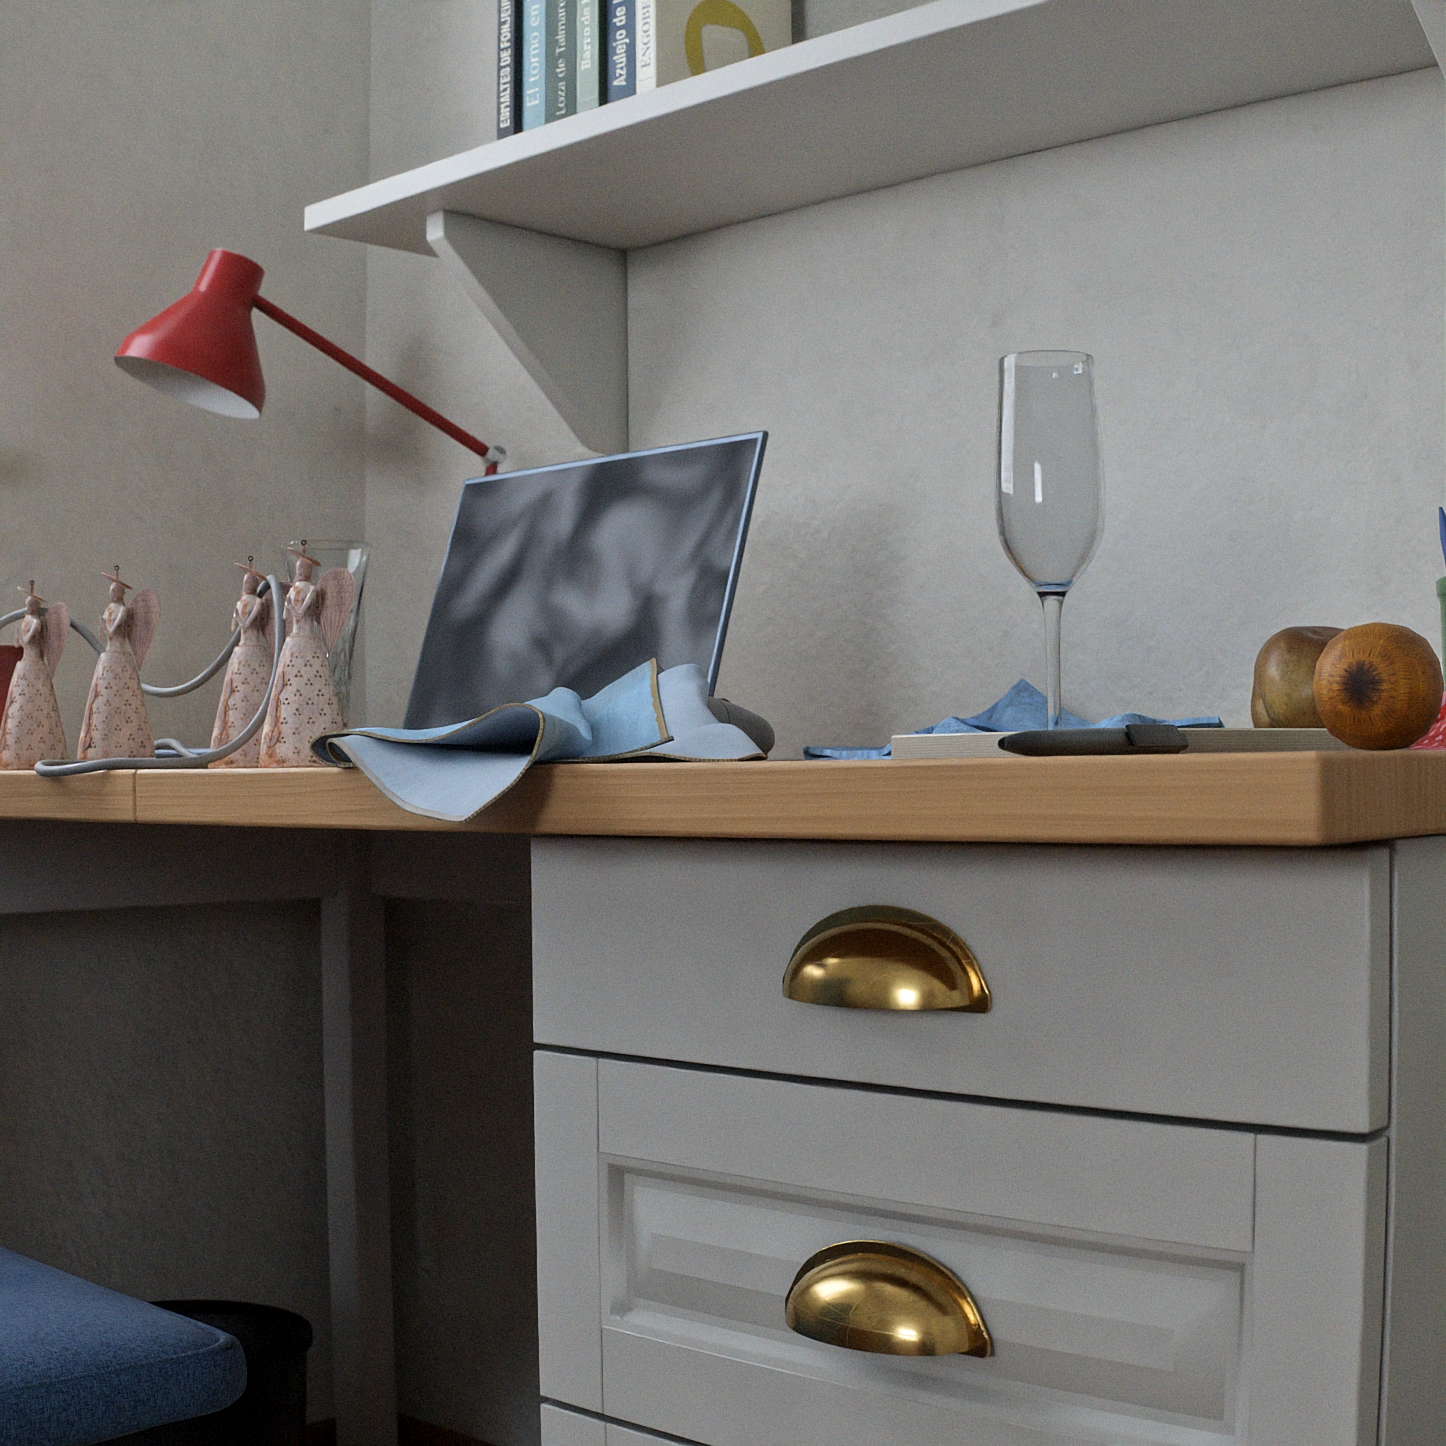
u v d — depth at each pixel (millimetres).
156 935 1885
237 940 1951
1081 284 1496
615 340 1811
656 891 900
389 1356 1959
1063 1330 751
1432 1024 705
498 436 1941
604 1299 921
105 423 1861
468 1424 1953
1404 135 1316
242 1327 1753
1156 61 1311
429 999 1998
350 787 954
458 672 1548
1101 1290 744
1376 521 1332
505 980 1921
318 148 2045
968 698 1563
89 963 1832
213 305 1718
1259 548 1393
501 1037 1924
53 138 1822
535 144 1523
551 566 1515
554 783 858
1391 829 659
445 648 1568
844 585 1648
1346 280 1347
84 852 1758
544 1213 947
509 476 1587
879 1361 820
